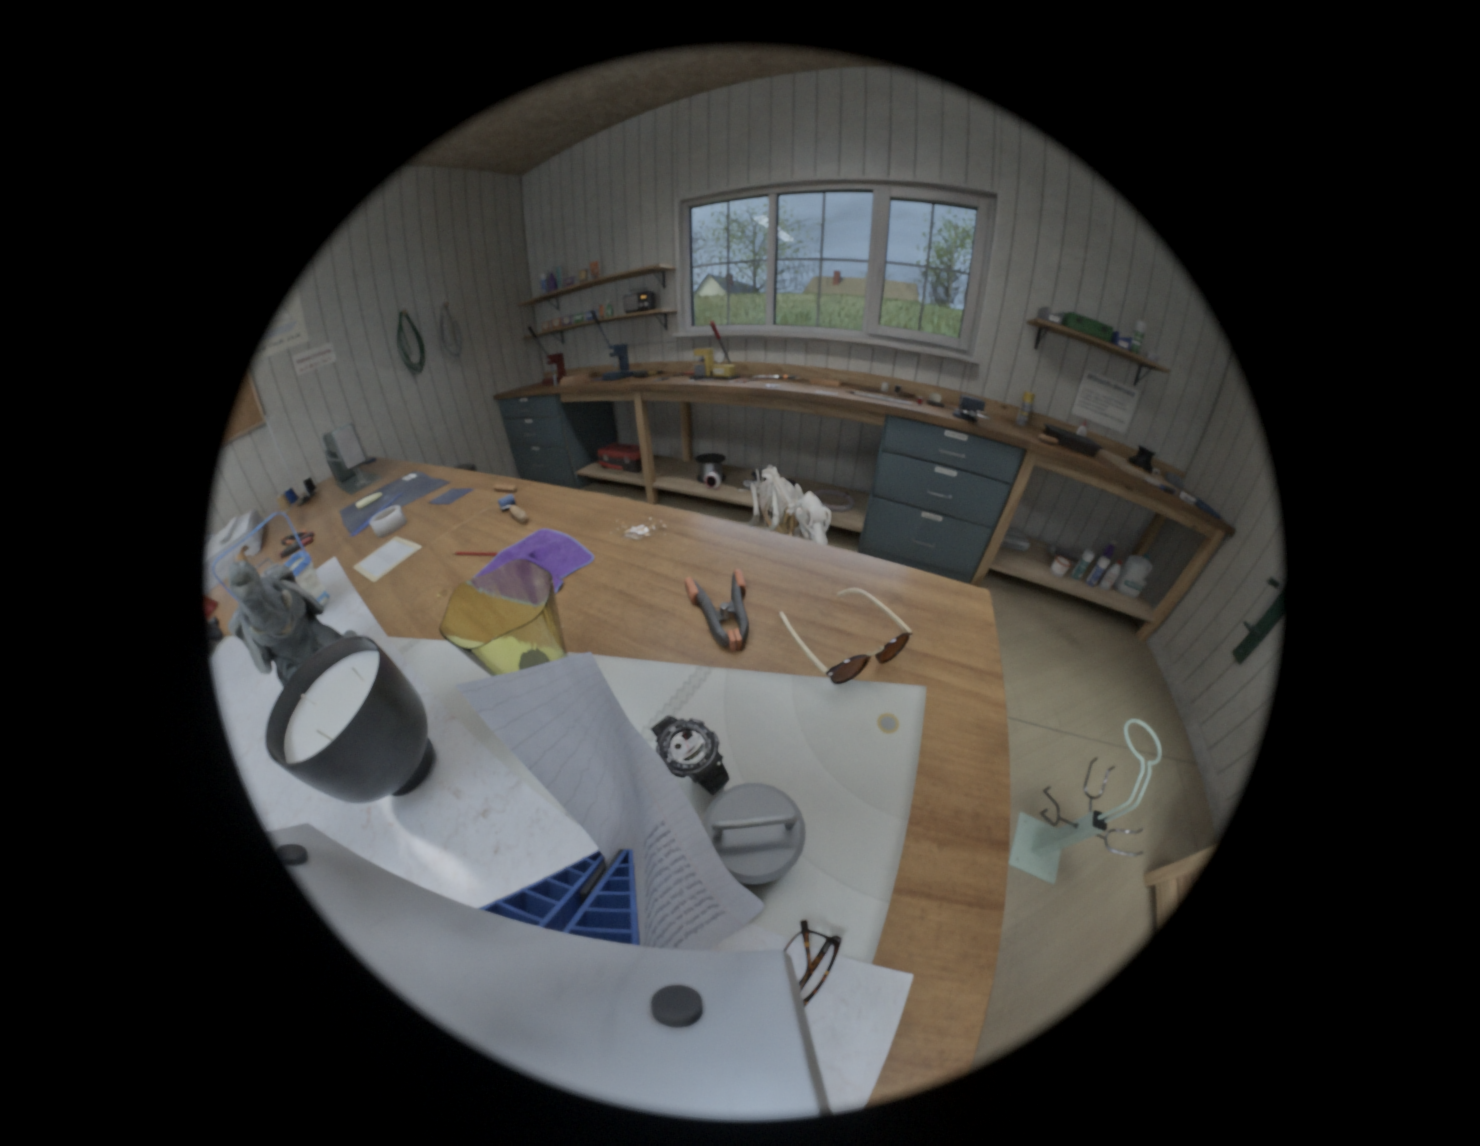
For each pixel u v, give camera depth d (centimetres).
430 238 133.3
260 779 18.6
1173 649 115.7
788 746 34.8
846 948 19.3
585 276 198.1
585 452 269.1
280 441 103.2
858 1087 9.6
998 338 142.8
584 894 7.2
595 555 62.1
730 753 34.2
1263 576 60.7
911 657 44.1
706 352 188.0
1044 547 186.9
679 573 58.0
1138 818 70.6
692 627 48.5
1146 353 100.7
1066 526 181.2
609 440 290.2
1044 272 108.5
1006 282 122.2
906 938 19.3
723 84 90.9
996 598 173.2
